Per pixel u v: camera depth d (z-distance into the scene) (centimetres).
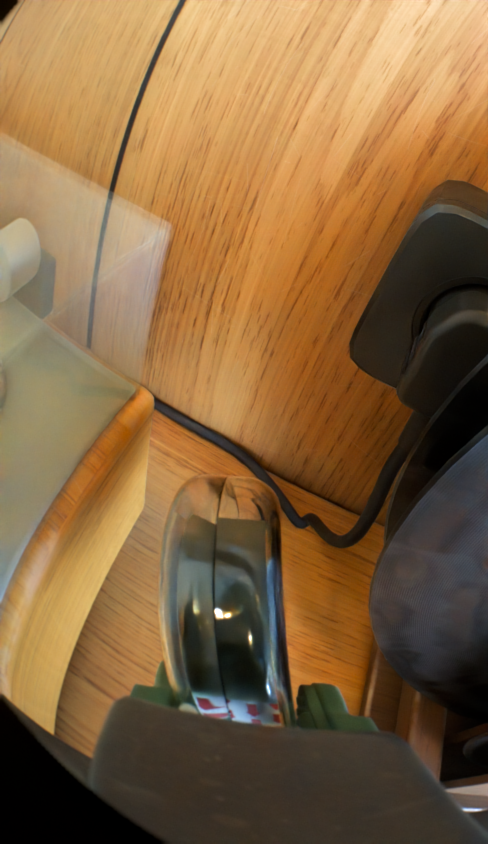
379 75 18.6
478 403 14.0
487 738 14.7
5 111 17.8
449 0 16.6
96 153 20.4
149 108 19.2
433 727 18.9
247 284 24.1
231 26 17.2
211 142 20.3
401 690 22.0
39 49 15.7
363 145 20.3
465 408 14.1
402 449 20.6
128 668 15.7
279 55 18.1
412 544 12.8
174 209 22.2
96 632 16.0
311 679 21.1
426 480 15.6
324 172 21.0
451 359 17.3
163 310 25.3
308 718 8.8
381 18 17.2
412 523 12.3
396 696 21.5
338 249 22.9
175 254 23.5
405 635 15.7
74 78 17.7
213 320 25.4
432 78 18.5
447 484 11.5
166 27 16.8
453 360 17.4
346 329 25.0
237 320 25.3
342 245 22.8
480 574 13.3
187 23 16.9
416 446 15.0
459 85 18.6
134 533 21.7
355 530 22.7
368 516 22.1
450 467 11.2
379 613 15.0
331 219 22.1
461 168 20.5
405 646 16.2
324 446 29.2
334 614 25.1
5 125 18.4
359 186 21.3
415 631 15.5
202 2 16.3
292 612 23.8
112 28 16.3
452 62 18.1
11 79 16.4
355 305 24.3
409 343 19.9
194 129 19.9
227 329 25.6
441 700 19.3
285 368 26.6
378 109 19.4
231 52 17.9
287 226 22.4
